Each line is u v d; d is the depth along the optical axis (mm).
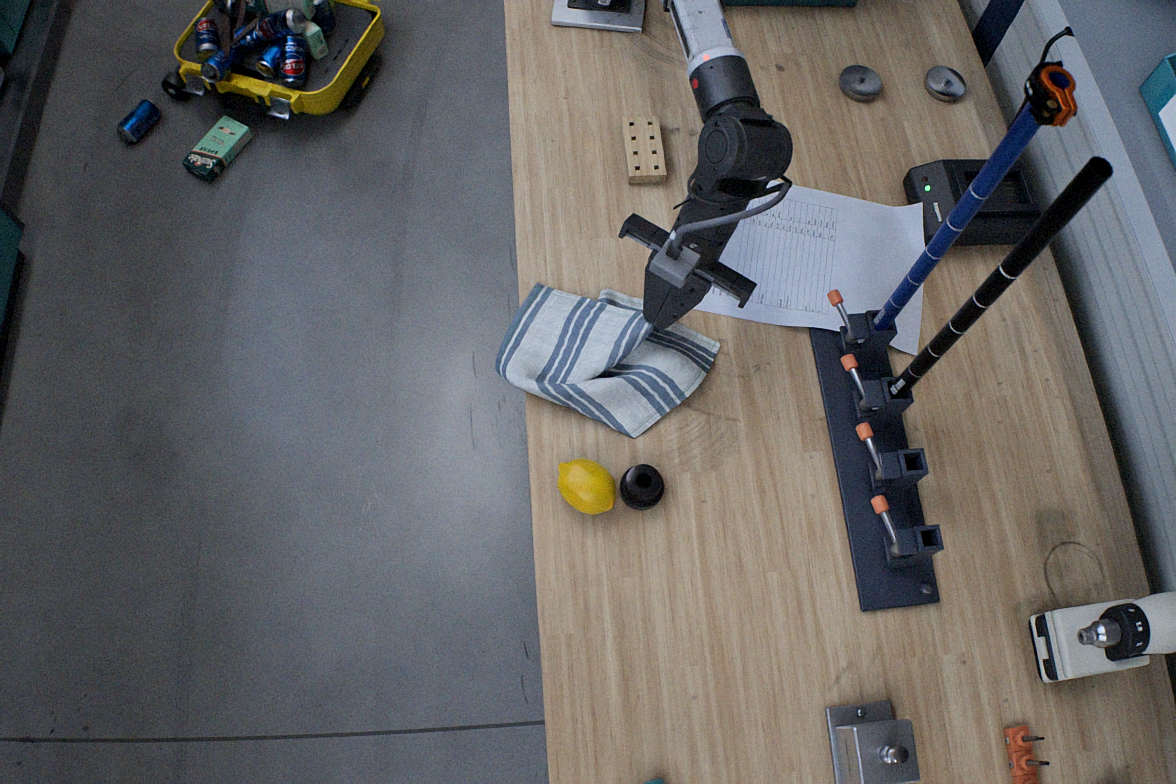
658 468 941
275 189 2118
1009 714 852
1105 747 839
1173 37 652
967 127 1143
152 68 2264
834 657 870
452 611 1749
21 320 1957
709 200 801
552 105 1123
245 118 2202
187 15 2343
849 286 1036
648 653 866
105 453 1842
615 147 1101
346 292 2015
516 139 1100
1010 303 1038
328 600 1746
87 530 1774
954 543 920
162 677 1668
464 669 1706
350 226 2084
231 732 1636
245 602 1735
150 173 2128
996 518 933
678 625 878
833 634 879
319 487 1835
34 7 2173
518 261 1032
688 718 843
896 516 921
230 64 2032
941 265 1054
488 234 2088
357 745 1640
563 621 875
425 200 2119
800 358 997
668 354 958
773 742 837
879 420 924
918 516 922
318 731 1647
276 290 2010
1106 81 635
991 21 1305
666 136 1111
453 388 1933
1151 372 1010
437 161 2165
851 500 927
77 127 2181
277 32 2006
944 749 837
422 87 2256
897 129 1134
